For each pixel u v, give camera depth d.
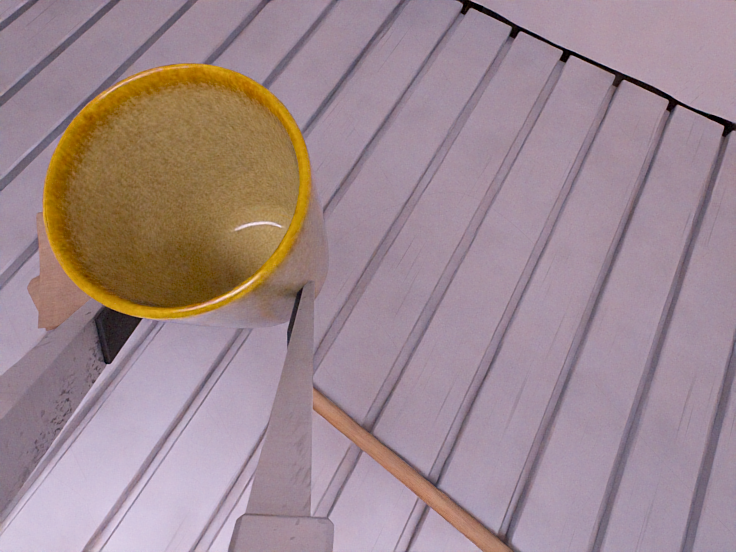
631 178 0.493
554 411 0.408
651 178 0.495
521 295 0.446
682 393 0.416
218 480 0.359
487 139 0.495
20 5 0.503
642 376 0.430
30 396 0.138
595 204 0.478
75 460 0.355
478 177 0.477
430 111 0.501
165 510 0.349
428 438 0.383
